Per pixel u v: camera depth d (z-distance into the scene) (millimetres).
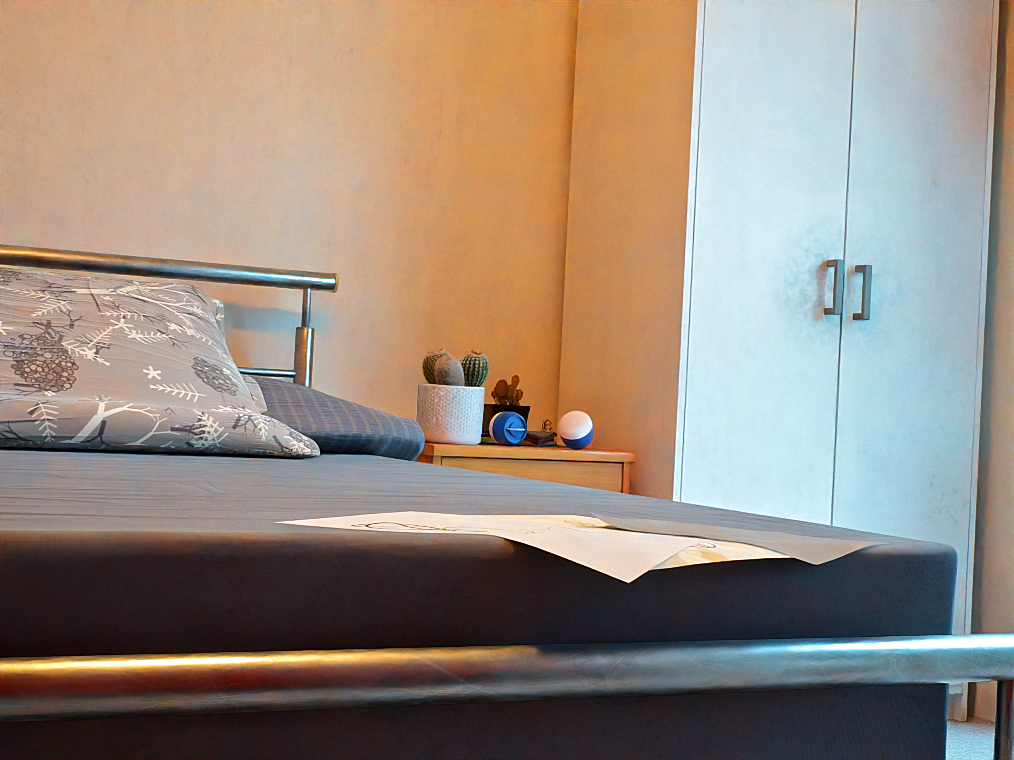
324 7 3144
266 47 3091
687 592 1114
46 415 2103
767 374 2976
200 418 2210
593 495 1729
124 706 906
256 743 979
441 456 2787
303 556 989
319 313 3143
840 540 1260
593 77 3278
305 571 989
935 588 1239
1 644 908
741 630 1138
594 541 1088
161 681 914
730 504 2941
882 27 3093
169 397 2278
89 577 928
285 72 3108
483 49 3300
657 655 1068
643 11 3093
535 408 3359
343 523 1169
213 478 1690
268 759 982
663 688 1069
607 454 2914
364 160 3183
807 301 3016
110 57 2956
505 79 3323
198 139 3032
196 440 2209
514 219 3334
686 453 2897
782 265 2990
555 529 1203
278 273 2974
